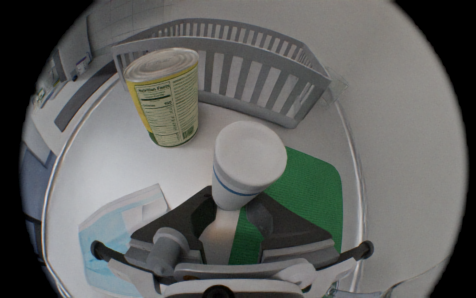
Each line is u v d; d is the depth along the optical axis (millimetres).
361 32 188
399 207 146
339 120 293
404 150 153
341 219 172
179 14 264
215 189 77
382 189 204
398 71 128
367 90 269
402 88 134
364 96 286
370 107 264
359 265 142
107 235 91
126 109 172
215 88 226
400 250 105
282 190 171
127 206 113
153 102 95
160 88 86
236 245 133
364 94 285
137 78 75
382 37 125
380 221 185
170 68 86
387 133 206
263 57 124
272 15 268
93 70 247
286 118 202
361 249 55
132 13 173
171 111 113
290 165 189
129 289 78
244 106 199
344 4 119
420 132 104
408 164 140
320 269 50
